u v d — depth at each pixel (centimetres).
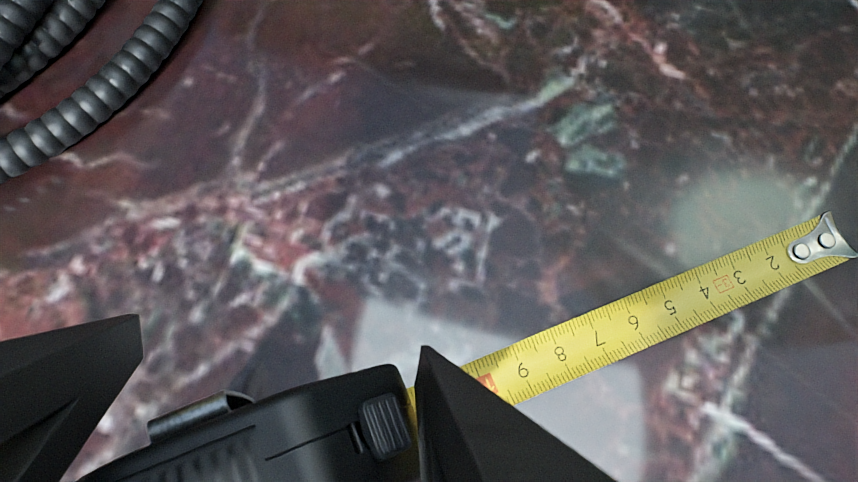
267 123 16.0
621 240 15.0
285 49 16.8
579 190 15.4
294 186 15.4
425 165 15.6
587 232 15.0
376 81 16.5
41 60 15.9
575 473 6.3
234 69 16.5
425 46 16.9
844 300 14.5
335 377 9.6
